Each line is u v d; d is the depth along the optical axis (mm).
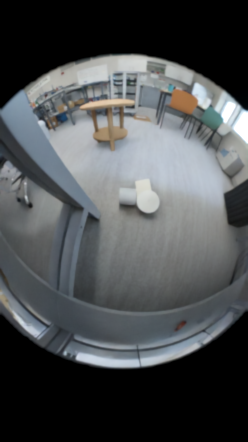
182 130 1088
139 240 568
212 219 602
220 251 510
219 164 870
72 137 921
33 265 474
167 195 656
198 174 740
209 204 644
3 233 516
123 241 566
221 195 682
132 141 843
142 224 596
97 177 695
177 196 655
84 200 324
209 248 530
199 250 533
